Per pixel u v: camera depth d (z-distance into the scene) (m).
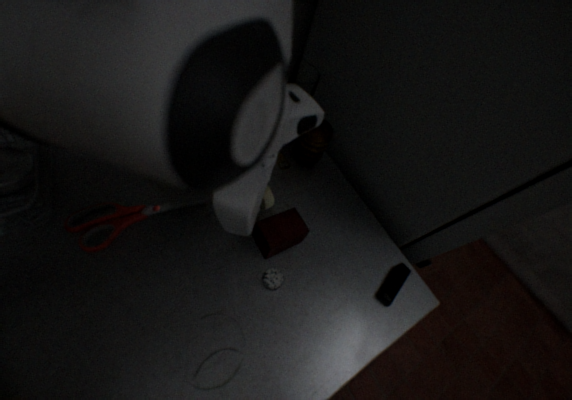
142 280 0.300
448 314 1.369
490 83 0.270
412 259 0.444
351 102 0.459
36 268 0.280
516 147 0.267
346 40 0.426
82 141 0.114
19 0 0.101
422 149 0.363
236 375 0.269
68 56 0.092
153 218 0.349
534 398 1.218
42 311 0.259
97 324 0.264
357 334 0.327
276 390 0.270
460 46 0.284
